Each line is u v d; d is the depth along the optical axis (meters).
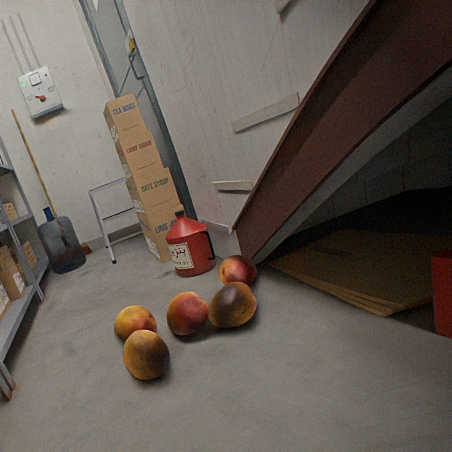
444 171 1.005
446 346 0.504
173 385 0.698
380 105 0.408
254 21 0.567
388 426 0.418
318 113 0.504
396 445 0.395
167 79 1.090
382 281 0.667
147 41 1.106
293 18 0.485
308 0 0.455
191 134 1.107
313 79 0.490
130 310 0.906
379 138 0.455
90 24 1.861
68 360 1.005
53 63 2.169
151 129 1.601
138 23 1.112
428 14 0.349
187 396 0.645
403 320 0.583
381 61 0.392
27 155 2.359
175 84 1.043
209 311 0.823
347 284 0.711
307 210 0.701
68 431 0.681
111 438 0.614
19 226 2.512
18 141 2.325
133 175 1.481
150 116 1.518
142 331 0.726
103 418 0.682
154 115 1.432
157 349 0.692
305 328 0.681
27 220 2.501
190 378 0.696
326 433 0.439
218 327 0.845
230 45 0.661
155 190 1.489
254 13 0.560
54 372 0.964
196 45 0.797
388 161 0.736
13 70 2.171
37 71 2.087
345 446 0.413
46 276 2.351
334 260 0.843
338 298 0.729
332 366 0.548
